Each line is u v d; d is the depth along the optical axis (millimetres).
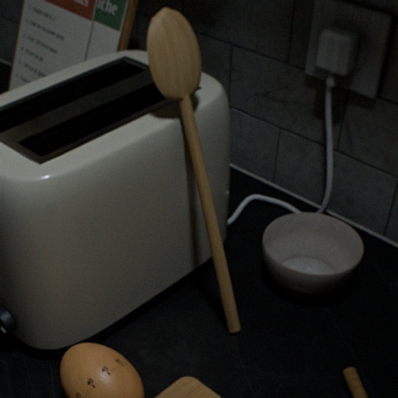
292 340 635
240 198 803
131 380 539
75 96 627
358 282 691
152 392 594
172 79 531
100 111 583
